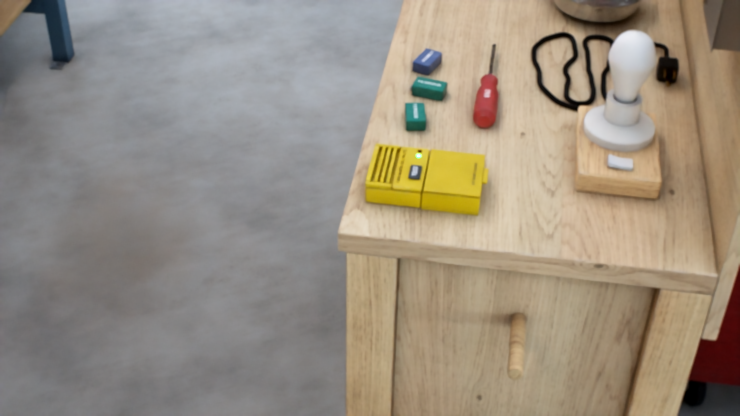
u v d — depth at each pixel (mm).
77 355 2305
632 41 1265
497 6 1672
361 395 1413
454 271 1280
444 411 1437
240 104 3069
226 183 2782
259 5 3525
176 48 3305
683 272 1201
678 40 1601
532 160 1359
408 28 1614
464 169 1292
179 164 2843
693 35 1542
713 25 1168
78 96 3089
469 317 1322
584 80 1508
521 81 1503
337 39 3362
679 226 1262
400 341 1367
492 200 1294
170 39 3347
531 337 1327
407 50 1564
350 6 3530
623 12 1607
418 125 1398
